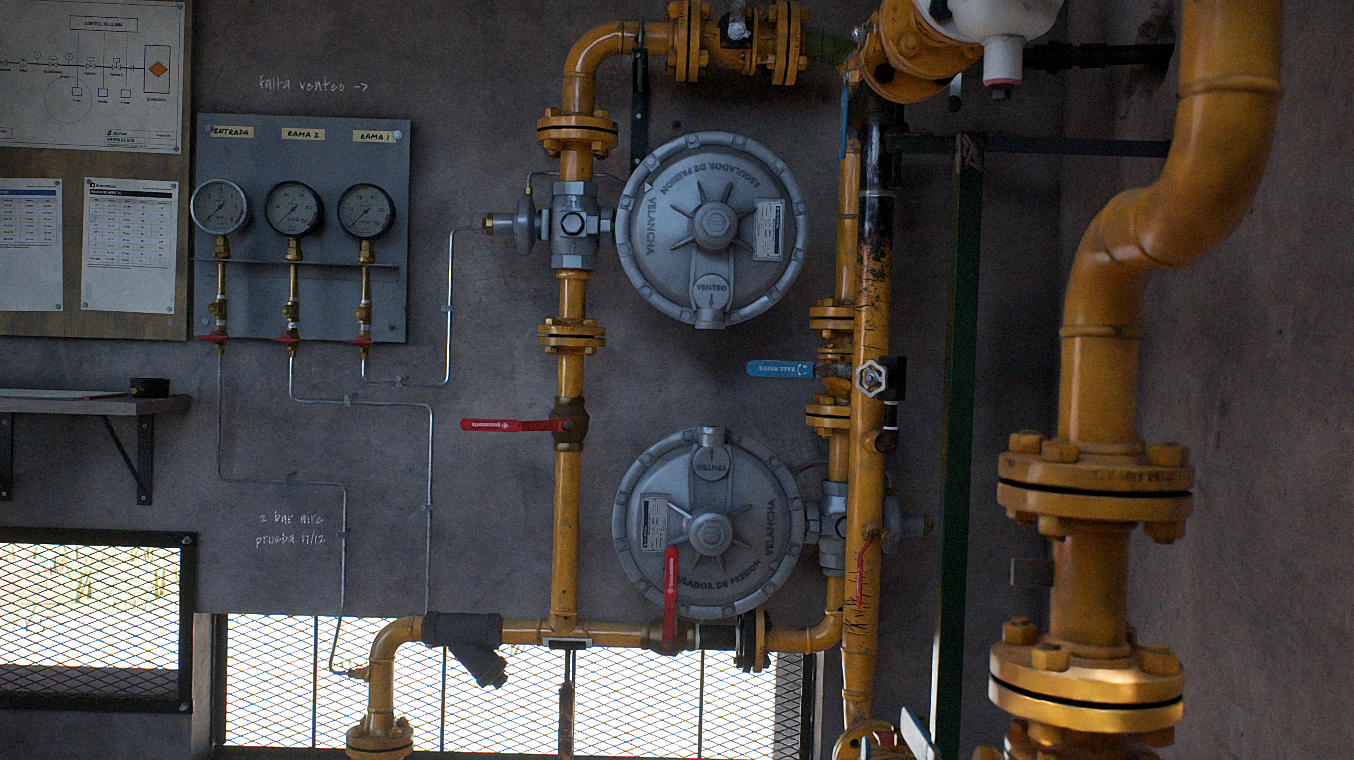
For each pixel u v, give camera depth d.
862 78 2.210
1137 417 2.103
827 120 2.541
